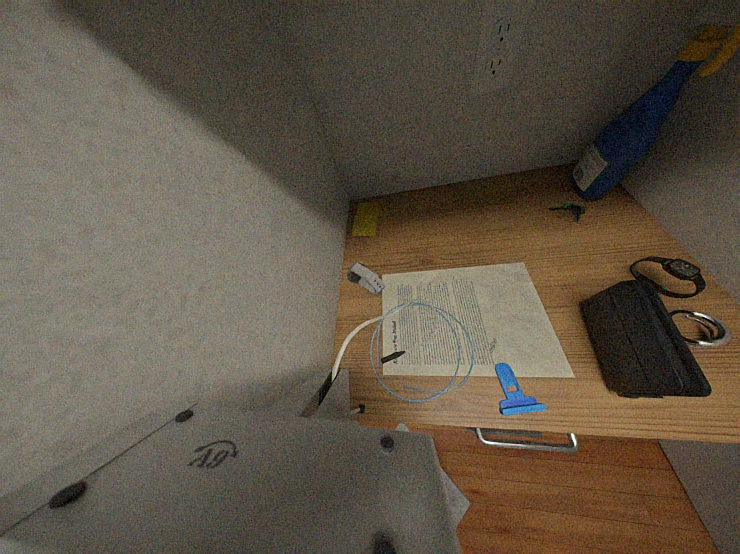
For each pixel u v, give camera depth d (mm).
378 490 63
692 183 328
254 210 214
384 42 327
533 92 378
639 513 736
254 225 212
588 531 740
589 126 425
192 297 145
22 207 83
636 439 827
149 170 127
